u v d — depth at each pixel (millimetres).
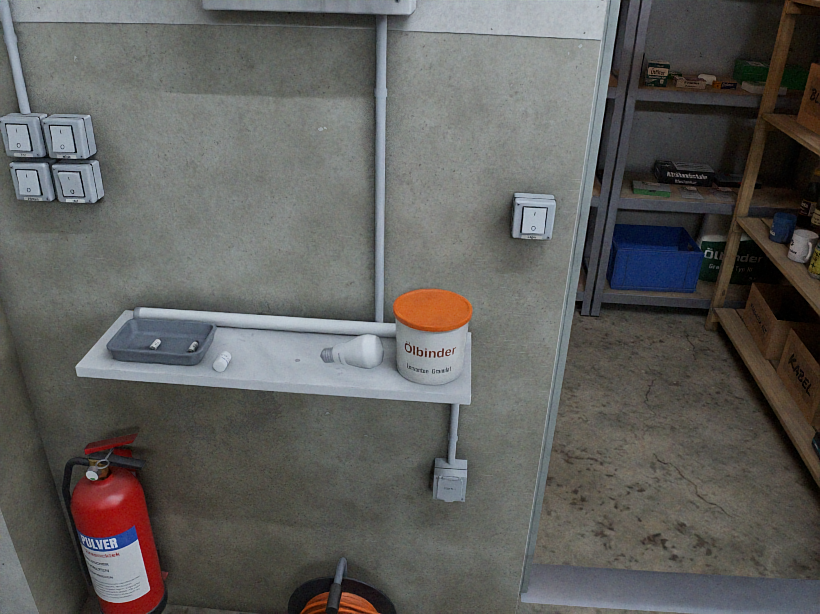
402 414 1396
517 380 1336
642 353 2858
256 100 1120
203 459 1495
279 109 1124
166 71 1108
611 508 2082
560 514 2056
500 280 1239
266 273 1268
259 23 1062
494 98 1090
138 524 1436
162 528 1608
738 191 2977
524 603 1777
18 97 1125
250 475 1506
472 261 1226
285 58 1085
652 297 3052
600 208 2876
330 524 1557
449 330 1088
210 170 1183
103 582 1458
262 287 1283
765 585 1829
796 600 1786
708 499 2122
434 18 1040
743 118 3031
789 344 2453
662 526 2021
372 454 1451
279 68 1093
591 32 1032
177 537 1619
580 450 2314
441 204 1180
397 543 1569
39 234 1266
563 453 2299
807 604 1775
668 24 2876
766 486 2176
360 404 1392
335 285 1269
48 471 1540
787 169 3120
